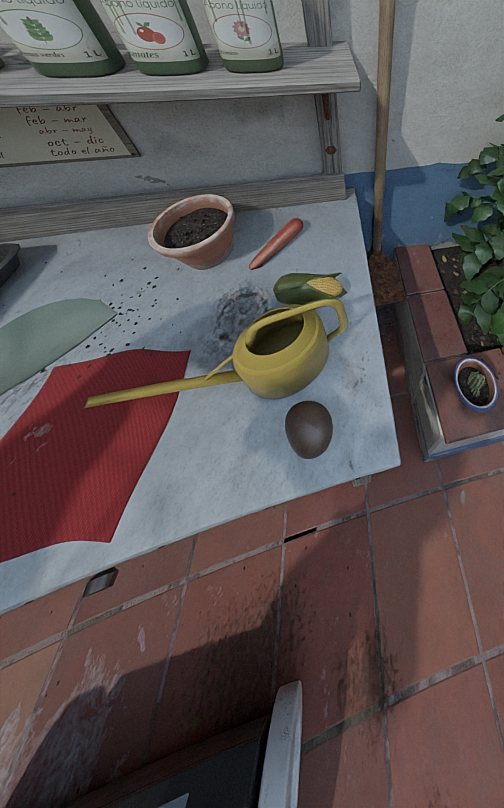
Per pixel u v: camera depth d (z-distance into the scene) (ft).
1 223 2.273
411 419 3.654
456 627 2.719
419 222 3.581
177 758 2.223
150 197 2.369
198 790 2.033
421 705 2.510
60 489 1.429
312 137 2.503
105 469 1.467
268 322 1.391
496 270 3.281
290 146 2.519
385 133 2.442
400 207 3.328
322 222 2.598
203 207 2.314
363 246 2.418
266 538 3.003
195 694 2.534
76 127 2.065
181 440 1.533
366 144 2.661
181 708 2.505
